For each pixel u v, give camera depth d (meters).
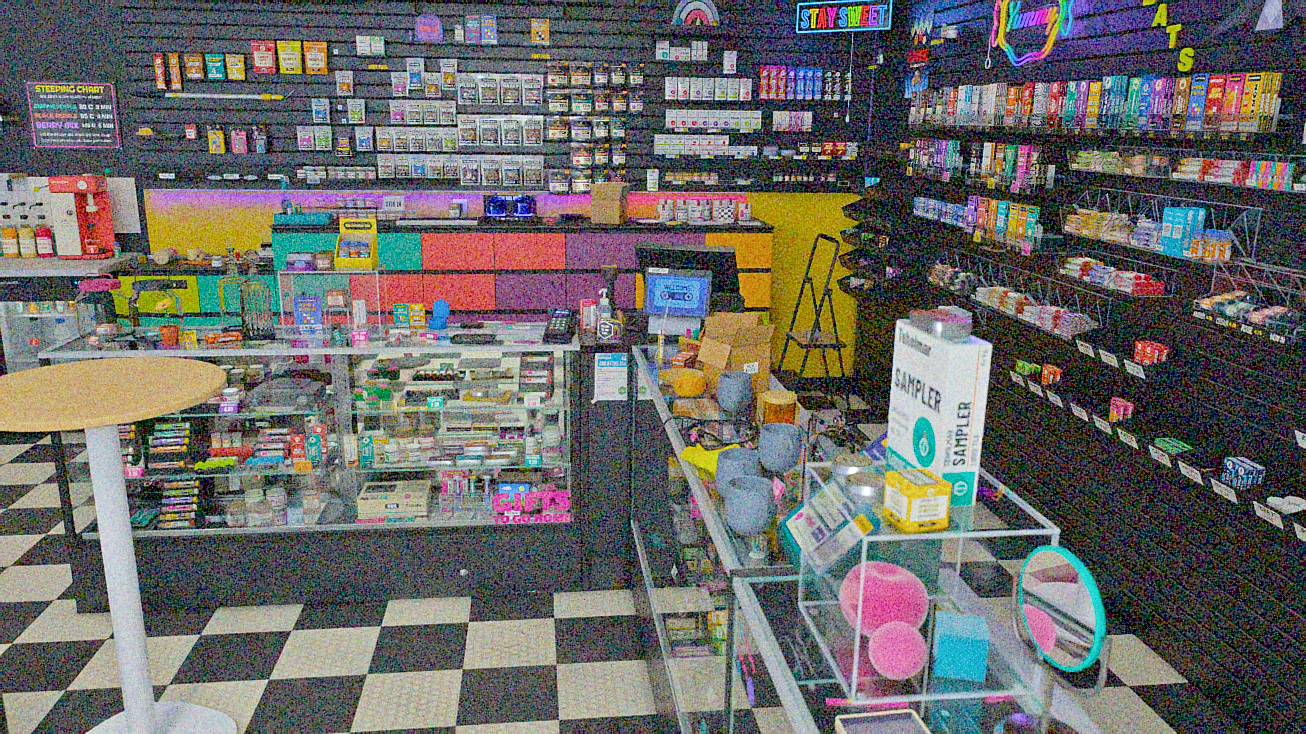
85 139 5.435
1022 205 3.784
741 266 5.580
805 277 5.755
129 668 2.567
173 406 2.267
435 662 3.141
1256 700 2.804
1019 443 4.158
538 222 5.551
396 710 2.886
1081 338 3.443
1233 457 2.876
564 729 2.808
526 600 3.550
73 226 5.275
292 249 5.259
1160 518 3.223
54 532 4.062
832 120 5.896
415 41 5.454
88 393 2.341
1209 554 3.014
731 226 5.510
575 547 3.572
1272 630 2.738
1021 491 4.147
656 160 5.828
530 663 3.143
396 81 5.495
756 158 5.802
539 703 2.930
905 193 5.266
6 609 3.434
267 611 3.446
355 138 5.611
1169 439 3.028
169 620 3.376
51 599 3.508
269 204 5.652
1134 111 3.085
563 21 5.568
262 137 5.478
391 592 3.531
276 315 5.382
